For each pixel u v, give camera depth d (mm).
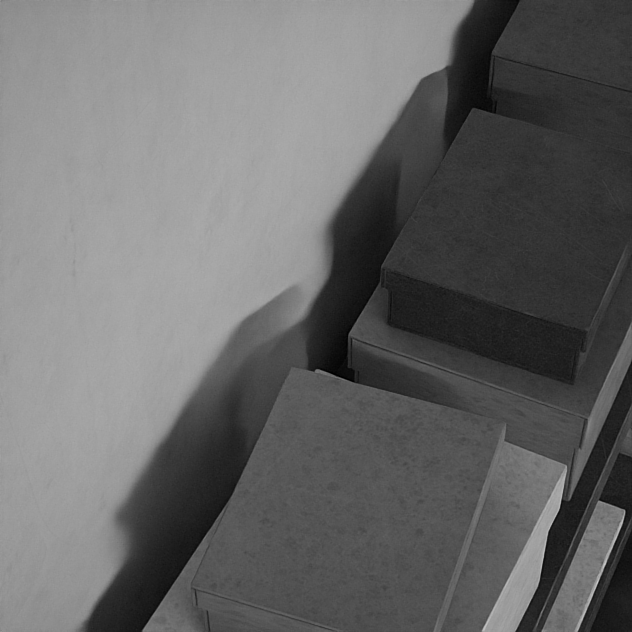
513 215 1082
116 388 863
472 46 1316
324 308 1167
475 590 924
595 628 1919
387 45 1108
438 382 1086
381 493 896
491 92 1239
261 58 905
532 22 1235
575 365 1045
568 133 1241
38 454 799
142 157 802
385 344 1087
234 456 1084
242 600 852
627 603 1942
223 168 905
